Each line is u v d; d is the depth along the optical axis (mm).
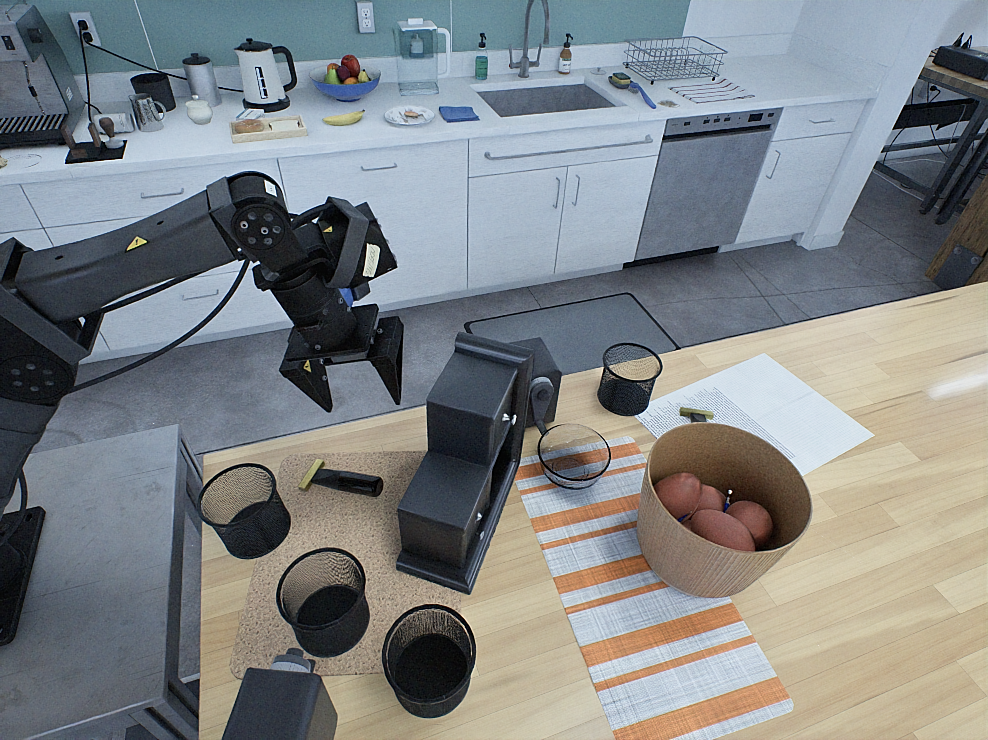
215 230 517
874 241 3424
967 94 3307
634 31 2840
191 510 1002
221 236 523
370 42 2495
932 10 2544
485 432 710
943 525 851
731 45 3039
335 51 2473
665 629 724
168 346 675
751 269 3155
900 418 1009
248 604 728
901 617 747
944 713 665
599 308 2836
